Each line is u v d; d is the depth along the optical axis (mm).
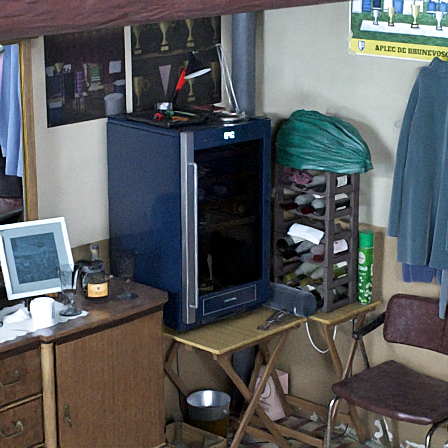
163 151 4964
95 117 5206
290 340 6022
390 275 5525
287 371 6077
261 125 5112
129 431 4941
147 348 4938
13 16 630
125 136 5135
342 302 5443
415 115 5098
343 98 5511
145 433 5017
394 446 5703
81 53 5088
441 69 5030
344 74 5482
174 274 5052
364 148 5209
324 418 5969
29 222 4864
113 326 4769
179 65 5523
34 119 4968
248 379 6088
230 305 5192
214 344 5001
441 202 5078
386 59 5312
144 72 5371
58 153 5092
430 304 5312
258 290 5290
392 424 5686
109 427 4851
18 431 4561
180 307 5061
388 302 5424
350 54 5438
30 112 4867
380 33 5305
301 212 5240
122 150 5167
